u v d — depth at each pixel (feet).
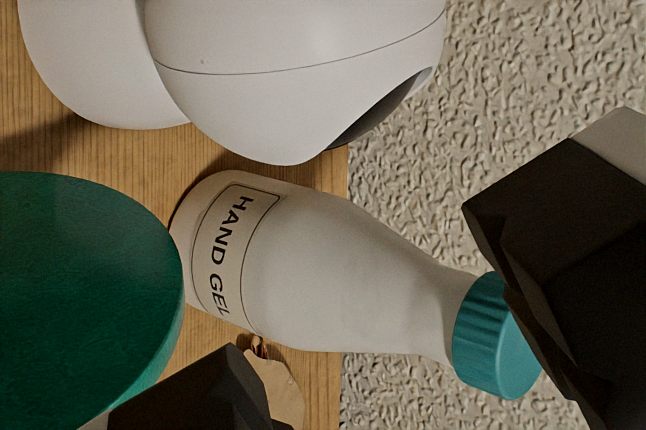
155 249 0.669
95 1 0.719
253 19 0.594
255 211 0.906
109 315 0.604
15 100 0.805
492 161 1.120
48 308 0.607
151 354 0.575
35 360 0.565
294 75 0.606
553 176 0.195
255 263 0.873
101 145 0.886
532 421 1.128
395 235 0.874
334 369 1.256
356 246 0.847
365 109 0.641
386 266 0.827
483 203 0.200
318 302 0.839
